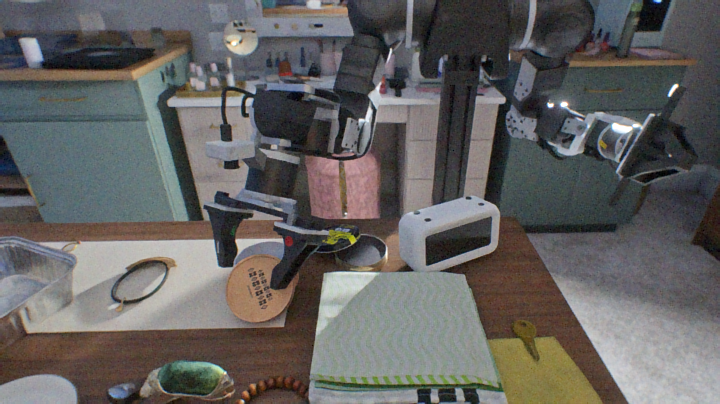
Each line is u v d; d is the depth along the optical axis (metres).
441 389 0.379
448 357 0.399
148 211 1.849
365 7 0.675
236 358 0.428
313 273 0.543
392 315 0.448
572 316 0.477
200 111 1.718
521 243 0.599
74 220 1.865
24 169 1.733
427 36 0.694
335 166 1.886
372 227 0.636
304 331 0.459
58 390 0.383
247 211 0.518
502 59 0.691
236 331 0.459
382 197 2.495
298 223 0.445
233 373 0.413
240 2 1.991
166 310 0.486
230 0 1.986
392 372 0.386
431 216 0.520
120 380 0.407
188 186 2.014
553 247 2.057
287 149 0.519
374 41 0.687
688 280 1.846
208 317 0.476
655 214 2.319
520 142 1.838
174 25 2.037
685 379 1.416
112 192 1.796
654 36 1.813
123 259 0.569
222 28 2.048
